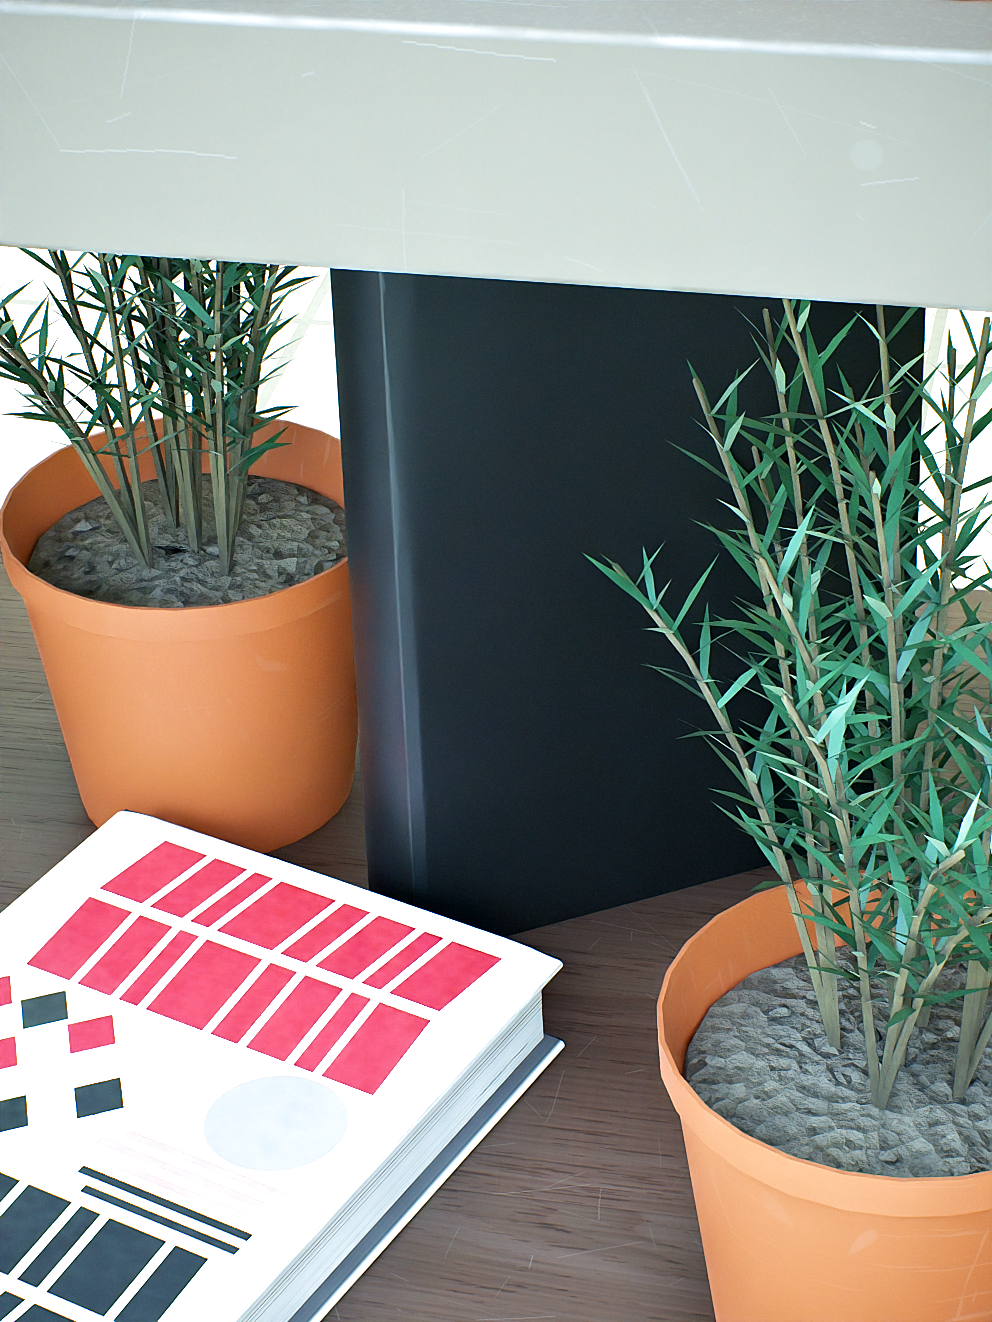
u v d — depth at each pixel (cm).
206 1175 87.8
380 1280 89.1
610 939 101.1
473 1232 90.6
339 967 95.0
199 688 100.4
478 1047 92.0
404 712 95.7
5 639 116.4
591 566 95.5
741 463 95.6
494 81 52.1
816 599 78.7
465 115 52.5
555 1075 95.9
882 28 51.1
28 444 169.0
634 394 93.0
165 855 99.8
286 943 96.0
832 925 76.8
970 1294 79.7
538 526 94.1
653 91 51.6
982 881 72.1
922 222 51.9
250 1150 88.6
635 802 100.6
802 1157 79.9
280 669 100.9
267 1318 86.5
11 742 111.0
